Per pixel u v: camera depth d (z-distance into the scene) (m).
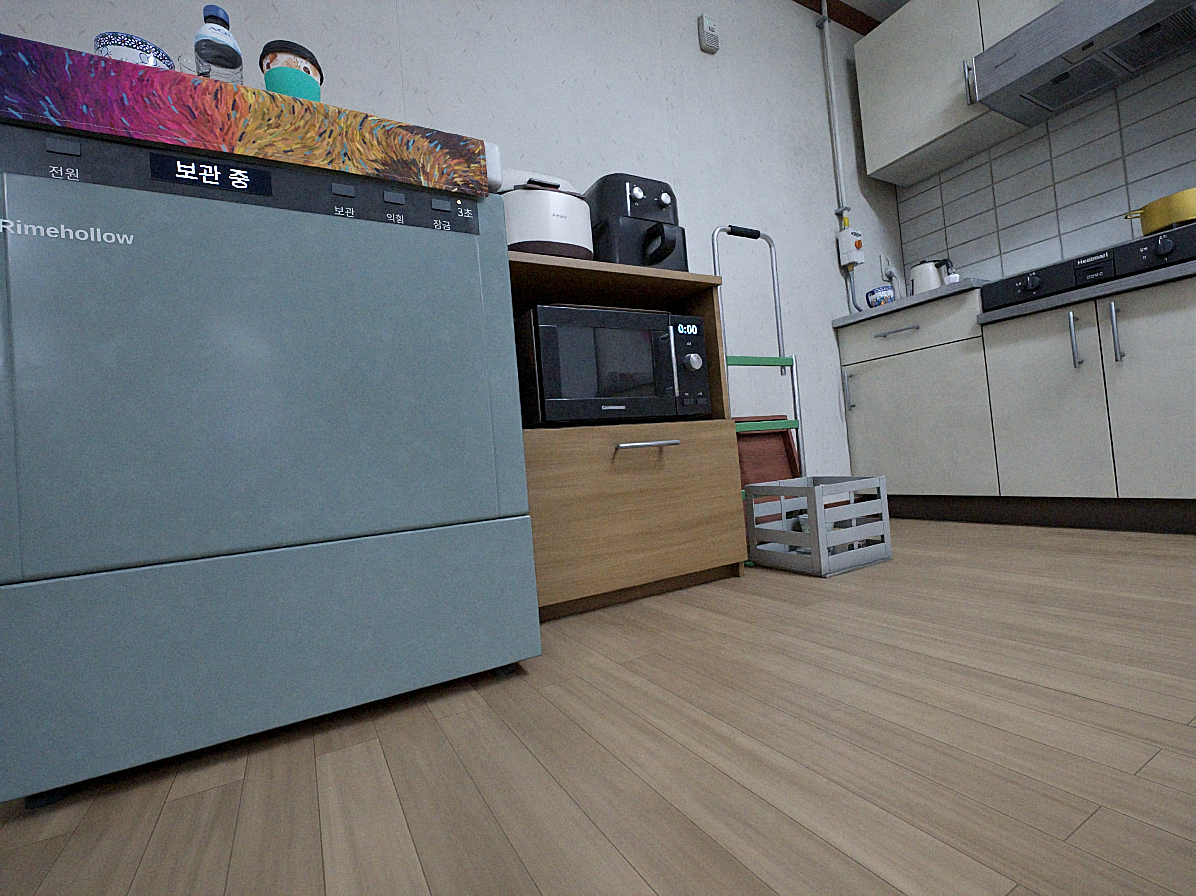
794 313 2.202
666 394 1.325
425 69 1.524
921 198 2.512
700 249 1.979
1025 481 1.756
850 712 0.673
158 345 0.665
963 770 0.540
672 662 0.883
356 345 0.775
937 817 0.477
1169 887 0.387
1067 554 1.366
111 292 0.647
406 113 1.489
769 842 0.465
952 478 1.950
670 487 1.306
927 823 0.471
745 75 2.159
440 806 0.554
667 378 1.330
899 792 0.515
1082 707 0.638
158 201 0.675
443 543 0.815
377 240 0.799
